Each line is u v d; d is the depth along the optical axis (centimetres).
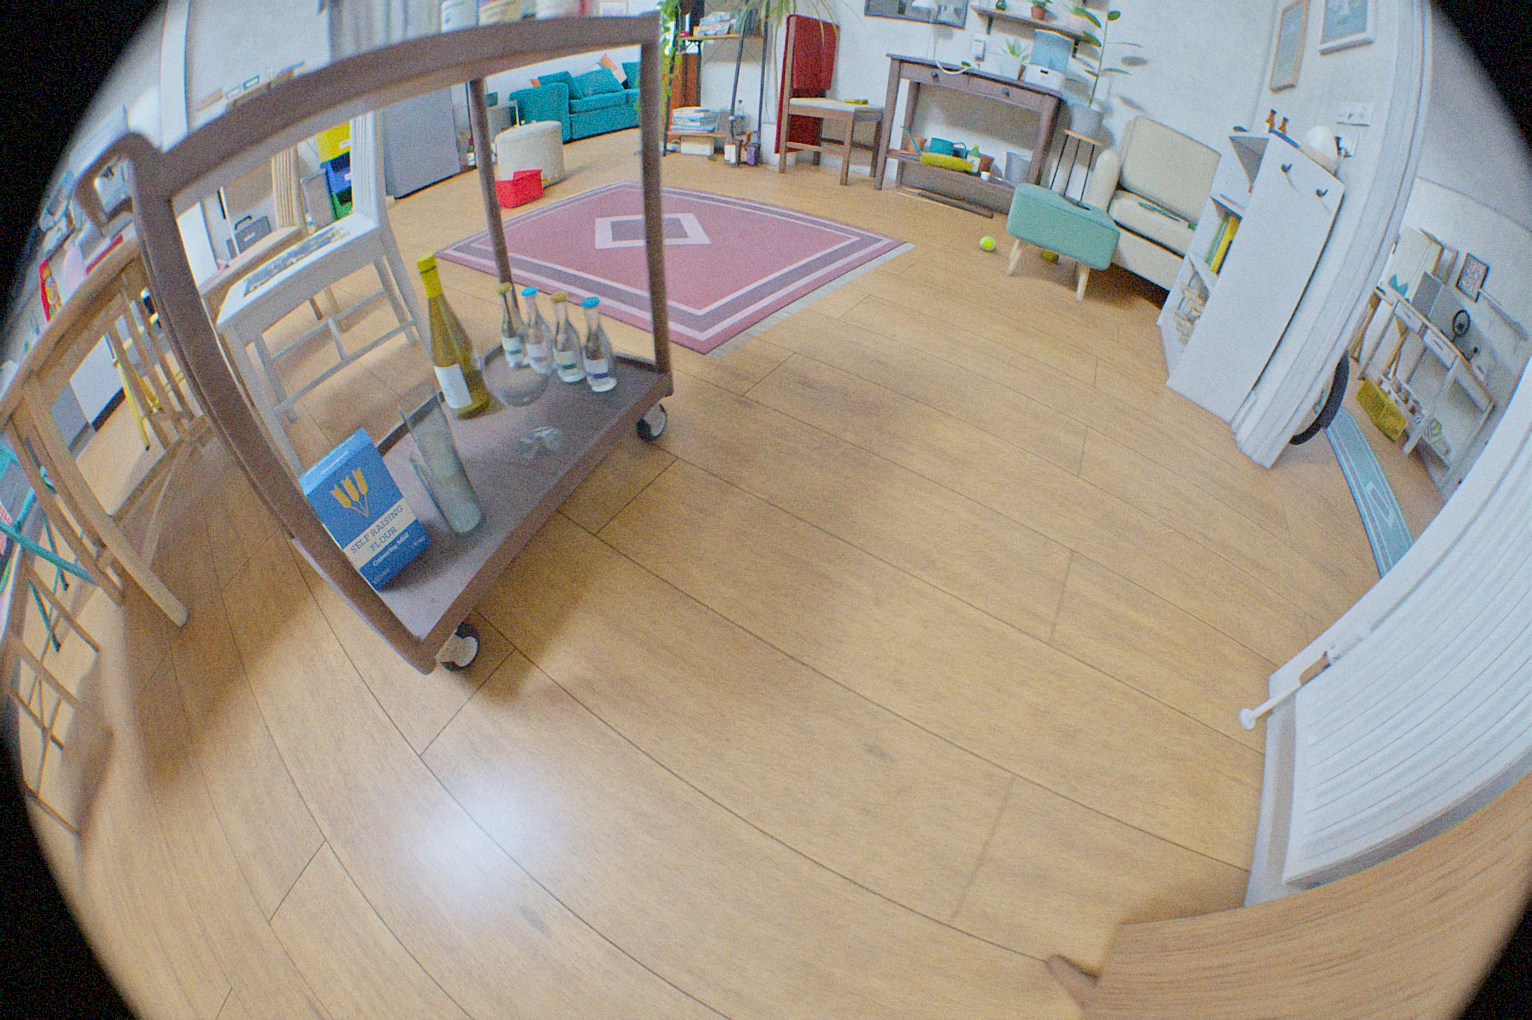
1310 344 86.8
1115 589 81.9
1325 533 100.4
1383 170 41.0
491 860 47.1
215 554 65.6
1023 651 73.1
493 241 77.1
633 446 95.1
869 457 98.0
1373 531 105.0
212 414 35.9
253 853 34.4
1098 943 44.1
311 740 50.0
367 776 49.6
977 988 41.9
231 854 32.1
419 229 201.1
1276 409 104.4
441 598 56.4
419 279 151.8
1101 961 42.3
